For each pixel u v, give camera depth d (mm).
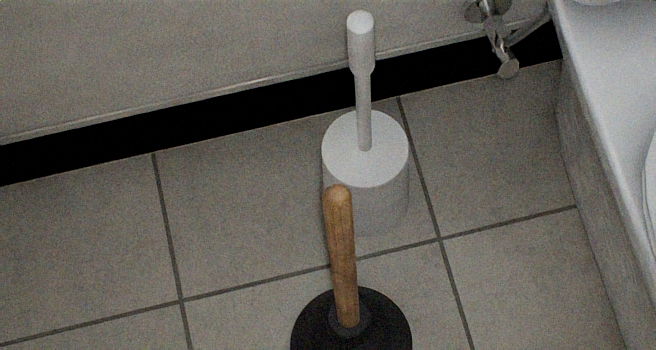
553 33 1285
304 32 1154
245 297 1232
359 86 1015
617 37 885
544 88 1333
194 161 1300
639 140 848
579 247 1250
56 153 1250
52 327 1221
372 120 1161
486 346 1206
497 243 1253
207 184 1288
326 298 1155
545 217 1265
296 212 1272
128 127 1237
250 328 1217
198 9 1069
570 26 890
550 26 1268
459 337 1210
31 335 1218
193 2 1056
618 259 1119
